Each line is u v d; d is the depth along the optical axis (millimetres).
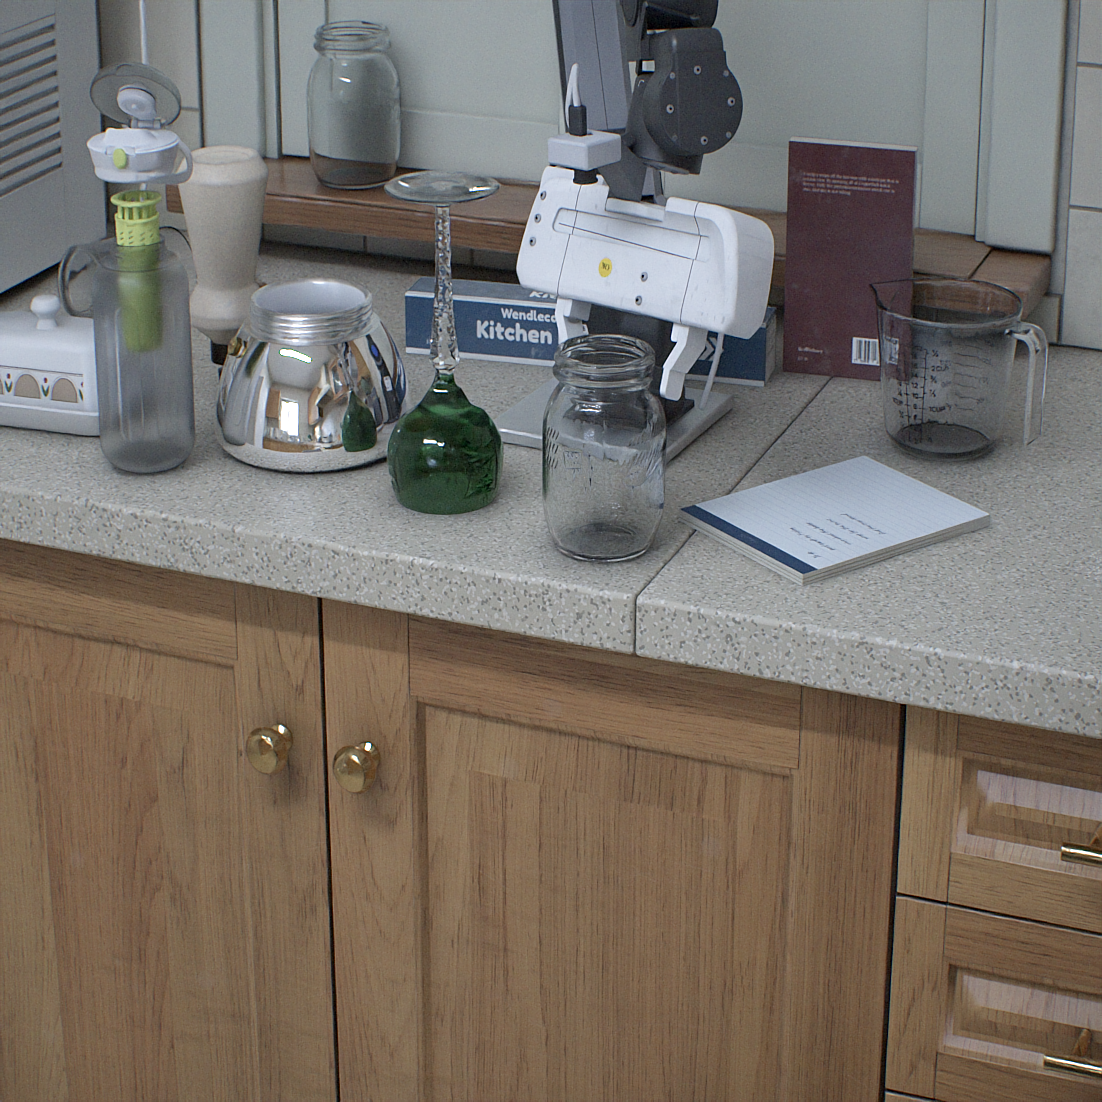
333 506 1878
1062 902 1727
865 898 1784
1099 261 2170
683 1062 1886
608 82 1981
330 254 2442
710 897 1833
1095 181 2150
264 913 1993
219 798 1982
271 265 2411
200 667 1953
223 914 2016
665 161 1748
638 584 1754
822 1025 1829
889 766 1745
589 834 1856
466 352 2169
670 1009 1876
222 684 1948
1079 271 2179
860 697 1738
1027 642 1671
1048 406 2072
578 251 1794
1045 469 1947
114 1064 2106
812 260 2106
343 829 1938
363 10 2383
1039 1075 1774
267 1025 2027
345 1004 1990
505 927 1910
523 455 1970
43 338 2012
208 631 1930
